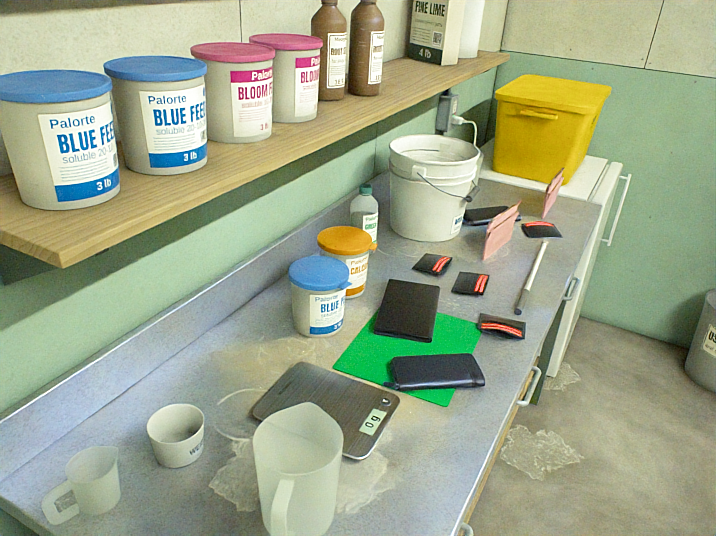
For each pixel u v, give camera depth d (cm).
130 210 67.7
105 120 66.0
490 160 239.5
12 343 83.4
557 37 247.4
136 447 93.0
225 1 101.7
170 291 110.3
